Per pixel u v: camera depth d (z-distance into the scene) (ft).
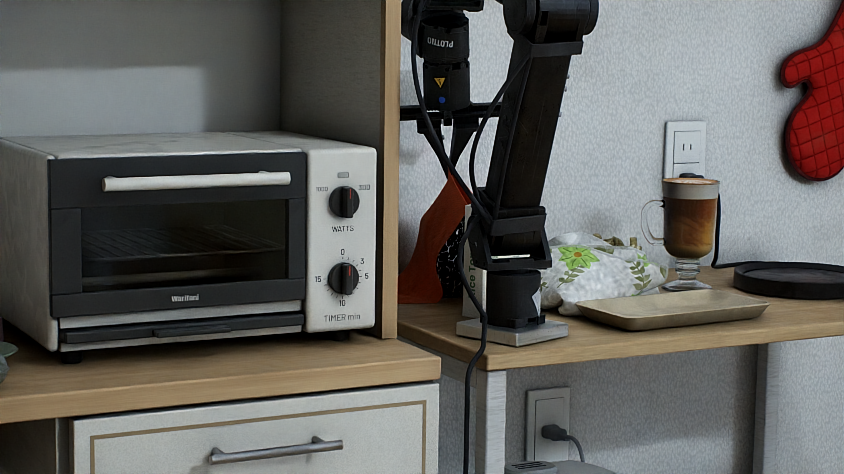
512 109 5.857
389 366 5.669
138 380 5.326
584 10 5.689
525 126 5.846
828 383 8.425
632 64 7.624
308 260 5.819
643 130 7.699
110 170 5.441
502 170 5.829
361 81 6.086
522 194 5.985
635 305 6.610
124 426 5.255
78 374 5.399
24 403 5.096
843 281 7.177
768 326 6.403
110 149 5.636
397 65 5.928
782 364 8.269
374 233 5.922
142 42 6.480
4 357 5.406
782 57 8.020
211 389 5.376
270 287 5.759
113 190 5.328
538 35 5.661
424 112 5.868
